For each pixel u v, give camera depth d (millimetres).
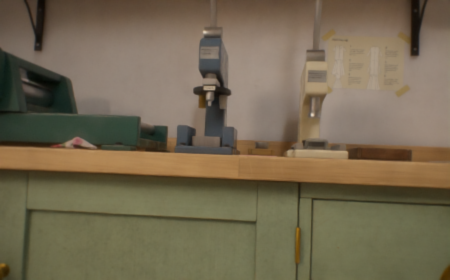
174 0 1161
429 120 1069
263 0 1135
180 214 585
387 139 1077
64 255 606
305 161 543
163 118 1141
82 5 1187
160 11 1163
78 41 1181
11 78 799
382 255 555
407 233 554
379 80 1088
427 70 1079
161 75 1150
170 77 1147
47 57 1187
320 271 562
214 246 585
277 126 1108
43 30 1194
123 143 778
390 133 1077
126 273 595
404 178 529
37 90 951
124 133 779
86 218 606
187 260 587
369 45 1096
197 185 585
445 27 1081
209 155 557
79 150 575
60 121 793
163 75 1149
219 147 784
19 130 800
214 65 825
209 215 581
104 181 599
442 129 1065
